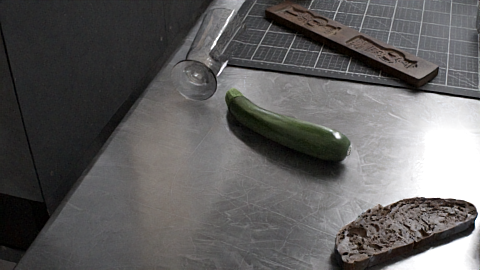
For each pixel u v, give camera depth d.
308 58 1.052
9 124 0.860
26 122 0.853
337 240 0.712
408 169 0.831
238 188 0.813
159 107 0.960
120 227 0.764
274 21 1.159
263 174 0.833
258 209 0.782
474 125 0.901
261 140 0.889
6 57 0.794
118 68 1.093
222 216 0.774
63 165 0.964
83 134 1.010
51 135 0.920
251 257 0.721
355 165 0.841
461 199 0.757
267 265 0.711
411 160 0.845
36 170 0.895
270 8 1.167
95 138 1.052
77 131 0.991
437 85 0.979
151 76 1.229
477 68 1.016
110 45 1.052
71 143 0.978
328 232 0.747
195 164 0.853
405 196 0.790
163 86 1.006
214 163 0.854
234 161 0.856
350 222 0.734
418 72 0.982
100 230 0.761
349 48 1.046
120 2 1.061
